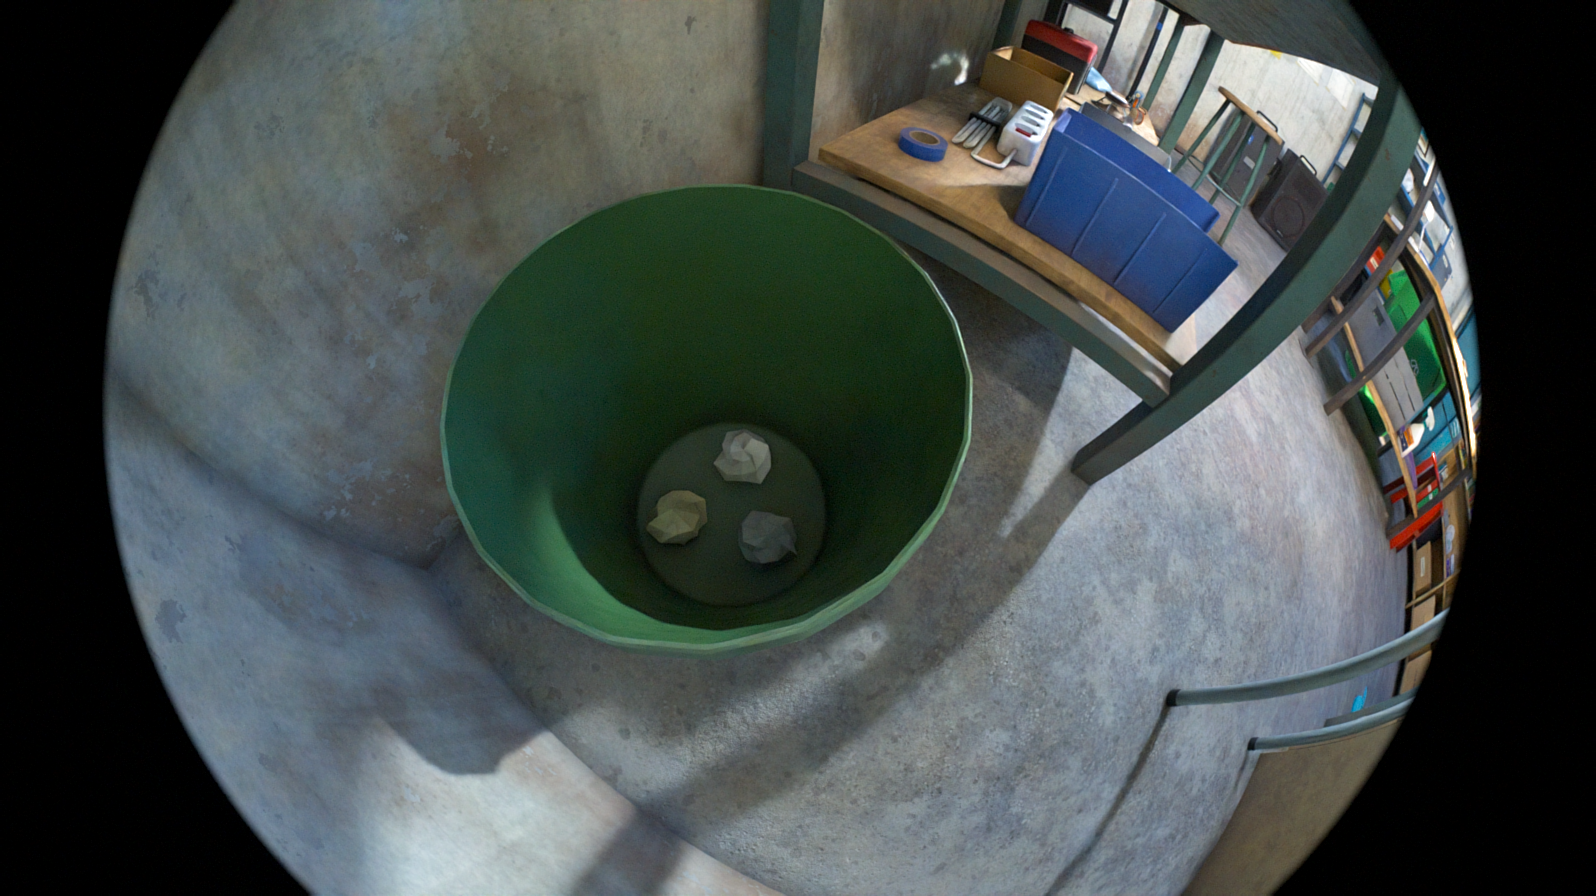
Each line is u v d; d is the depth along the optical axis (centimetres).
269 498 15.5
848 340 32.3
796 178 46.3
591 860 16.4
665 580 40.9
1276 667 30.5
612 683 35.3
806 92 38.0
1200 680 33.5
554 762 26.6
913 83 71.4
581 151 30.5
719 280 33.0
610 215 25.2
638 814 27.2
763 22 34.9
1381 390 39.7
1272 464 52.5
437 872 5.8
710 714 34.8
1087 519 46.8
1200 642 36.6
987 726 34.4
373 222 17.9
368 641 18.7
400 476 30.1
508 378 23.3
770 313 35.3
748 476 44.2
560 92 24.8
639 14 24.5
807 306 32.9
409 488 31.7
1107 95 80.2
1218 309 75.6
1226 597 39.6
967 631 40.1
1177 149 157.5
